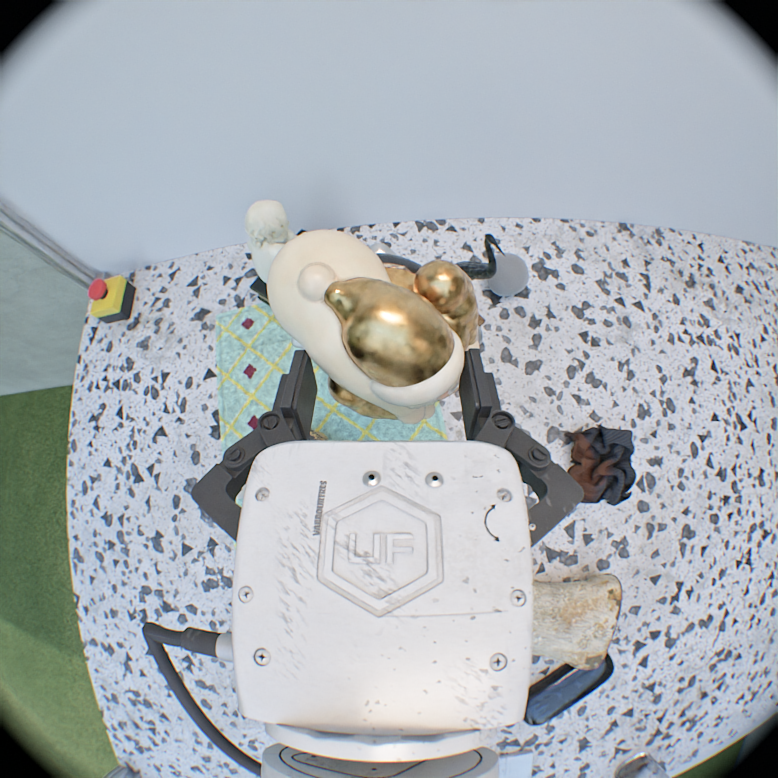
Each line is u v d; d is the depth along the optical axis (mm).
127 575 465
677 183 434
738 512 423
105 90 244
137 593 458
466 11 230
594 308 523
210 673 423
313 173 455
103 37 181
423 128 390
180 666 426
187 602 453
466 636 87
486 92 332
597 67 272
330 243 166
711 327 502
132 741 379
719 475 443
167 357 550
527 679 81
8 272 588
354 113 362
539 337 517
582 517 452
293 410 161
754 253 535
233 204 492
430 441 132
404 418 203
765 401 461
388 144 415
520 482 122
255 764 95
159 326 565
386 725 71
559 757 352
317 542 106
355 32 255
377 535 107
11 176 289
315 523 110
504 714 73
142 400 535
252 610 93
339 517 111
